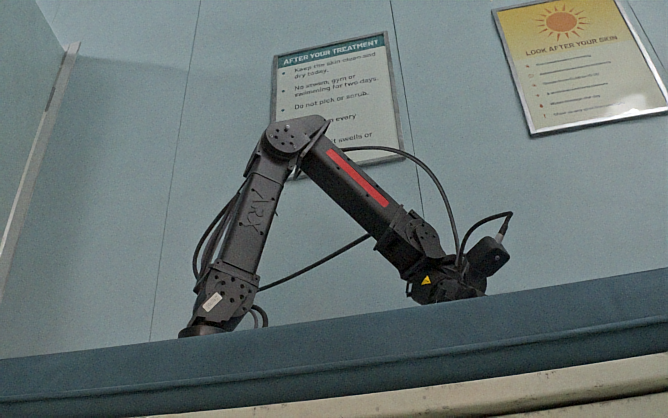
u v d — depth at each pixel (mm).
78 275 1410
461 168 1314
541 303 450
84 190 1569
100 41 1953
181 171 1517
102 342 1288
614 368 408
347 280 1228
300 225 1334
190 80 1713
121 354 516
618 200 1178
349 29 1668
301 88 1569
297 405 450
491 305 461
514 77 1408
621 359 411
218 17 1856
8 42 1628
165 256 1378
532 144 1304
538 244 1169
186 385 480
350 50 1607
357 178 917
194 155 1538
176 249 1381
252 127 1542
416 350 453
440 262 925
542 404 424
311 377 464
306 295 1232
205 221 1406
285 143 868
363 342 466
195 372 486
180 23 1891
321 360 467
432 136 1384
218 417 460
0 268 1477
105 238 1455
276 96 1570
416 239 892
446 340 451
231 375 474
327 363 461
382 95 1485
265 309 1237
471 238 1213
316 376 464
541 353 433
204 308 677
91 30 2008
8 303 1416
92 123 1718
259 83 1631
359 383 457
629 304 430
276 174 850
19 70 1676
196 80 1707
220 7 1885
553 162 1265
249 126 1547
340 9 1729
